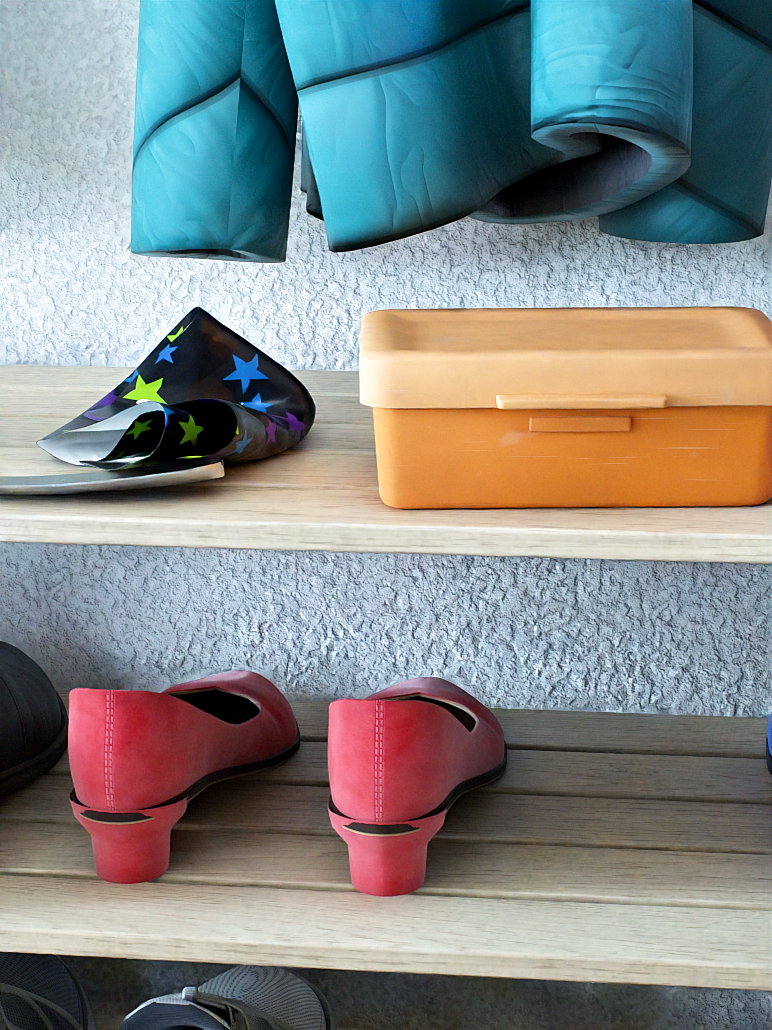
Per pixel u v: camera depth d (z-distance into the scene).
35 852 1.134
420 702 1.058
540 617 1.338
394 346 1.005
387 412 0.996
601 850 1.132
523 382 0.987
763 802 1.193
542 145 1.138
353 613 1.351
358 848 1.078
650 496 1.006
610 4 1.036
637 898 1.080
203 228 1.130
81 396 1.234
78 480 1.052
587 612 1.333
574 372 0.986
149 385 1.112
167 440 1.049
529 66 1.129
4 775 1.185
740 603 1.321
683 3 1.059
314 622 1.356
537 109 1.060
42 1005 1.290
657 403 0.979
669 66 1.048
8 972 1.322
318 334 1.316
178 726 1.091
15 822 1.171
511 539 0.981
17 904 1.077
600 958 1.021
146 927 1.053
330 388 1.247
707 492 1.005
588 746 1.267
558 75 1.046
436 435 0.998
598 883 1.095
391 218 1.077
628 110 1.034
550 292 1.293
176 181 1.129
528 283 1.294
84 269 1.324
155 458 1.054
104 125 1.304
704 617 1.325
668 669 1.335
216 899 1.081
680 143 1.055
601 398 0.979
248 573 1.354
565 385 0.987
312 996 1.331
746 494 1.006
